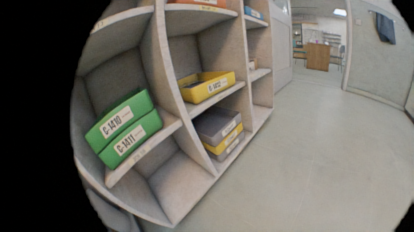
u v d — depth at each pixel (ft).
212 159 1.561
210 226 0.956
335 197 1.069
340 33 11.217
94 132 0.199
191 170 1.390
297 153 1.888
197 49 1.586
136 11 0.215
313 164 1.638
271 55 1.986
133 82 0.863
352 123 2.316
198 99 0.966
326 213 0.924
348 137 1.960
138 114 0.509
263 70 2.043
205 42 1.448
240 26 1.077
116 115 0.357
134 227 0.407
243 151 2.062
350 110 2.837
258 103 2.797
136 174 0.906
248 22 1.331
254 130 2.008
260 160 1.862
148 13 0.305
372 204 0.672
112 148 0.329
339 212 0.860
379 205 0.572
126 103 0.416
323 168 1.530
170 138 1.554
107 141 0.296
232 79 1.298
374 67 2.744
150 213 0.526
